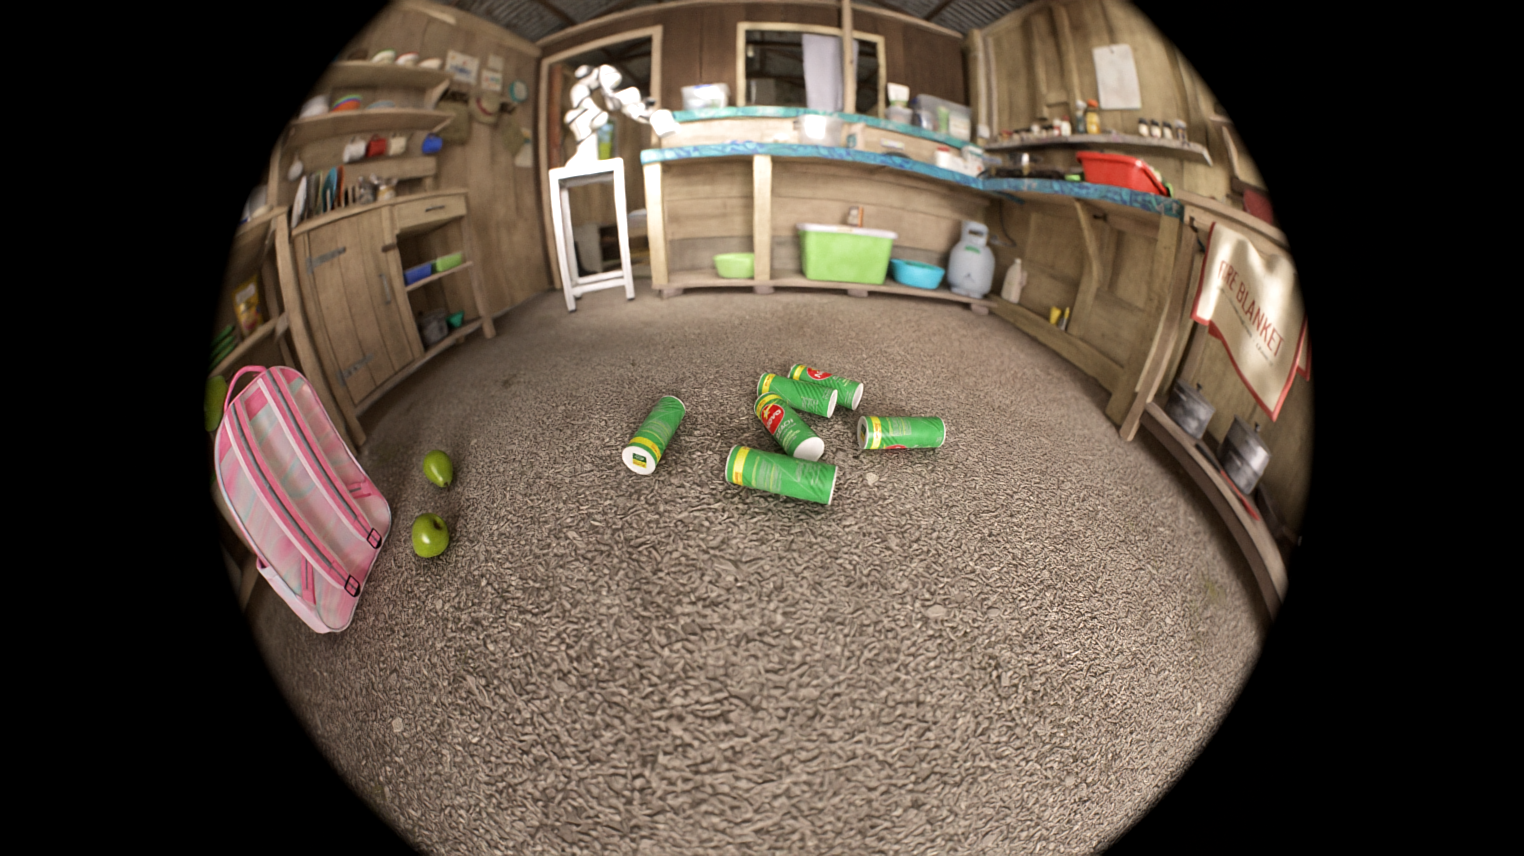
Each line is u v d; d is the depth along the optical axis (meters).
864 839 0.118
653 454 0.558
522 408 0.769
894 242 1.956
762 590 0.398
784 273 1.920
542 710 0.223
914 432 0.603
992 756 0.165
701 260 2.050
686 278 1.811
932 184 1.654
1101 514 0.428
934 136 1.451
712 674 0.299
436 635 0.249
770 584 0.405
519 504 0.493
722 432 0.690
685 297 1.713
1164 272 0.404
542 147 1.647
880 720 0.242
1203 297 0.224
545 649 0.292
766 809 0.162
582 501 0.515
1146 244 0.584
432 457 0.472
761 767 0.206
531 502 0.501
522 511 0.481
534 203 1.917
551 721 0.214
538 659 0.278
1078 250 1.027
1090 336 1.051
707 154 1.292
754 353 1.040
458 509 0.458
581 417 0.734
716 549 0.452
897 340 1.179
